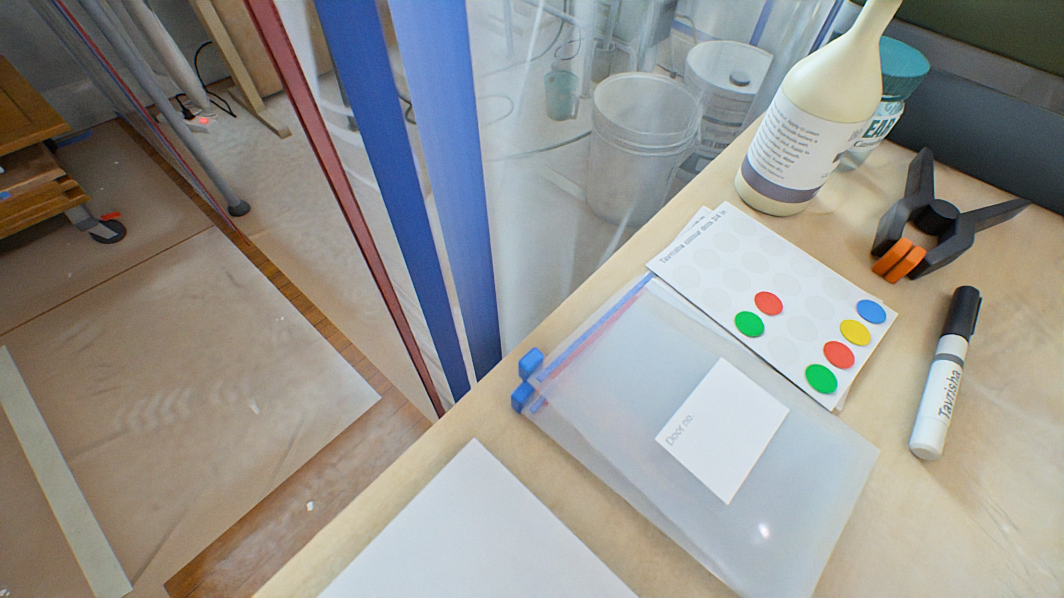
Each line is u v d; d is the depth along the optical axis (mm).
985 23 327
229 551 859
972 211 332
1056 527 225
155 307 1152
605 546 207
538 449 231
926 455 235
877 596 202
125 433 969
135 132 1544
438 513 194
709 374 225
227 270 1233
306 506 912
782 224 340
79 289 1169
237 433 984
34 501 885
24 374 1029
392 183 246
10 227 1101
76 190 1183
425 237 264
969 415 258
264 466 948
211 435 978
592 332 235
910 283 314
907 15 353
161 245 1269
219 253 1265
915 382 268
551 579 182
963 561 213
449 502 196
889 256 302
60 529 861
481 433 233
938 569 210
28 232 1265
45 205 1129
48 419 975
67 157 1450
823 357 271
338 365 1092
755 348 272
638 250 315
